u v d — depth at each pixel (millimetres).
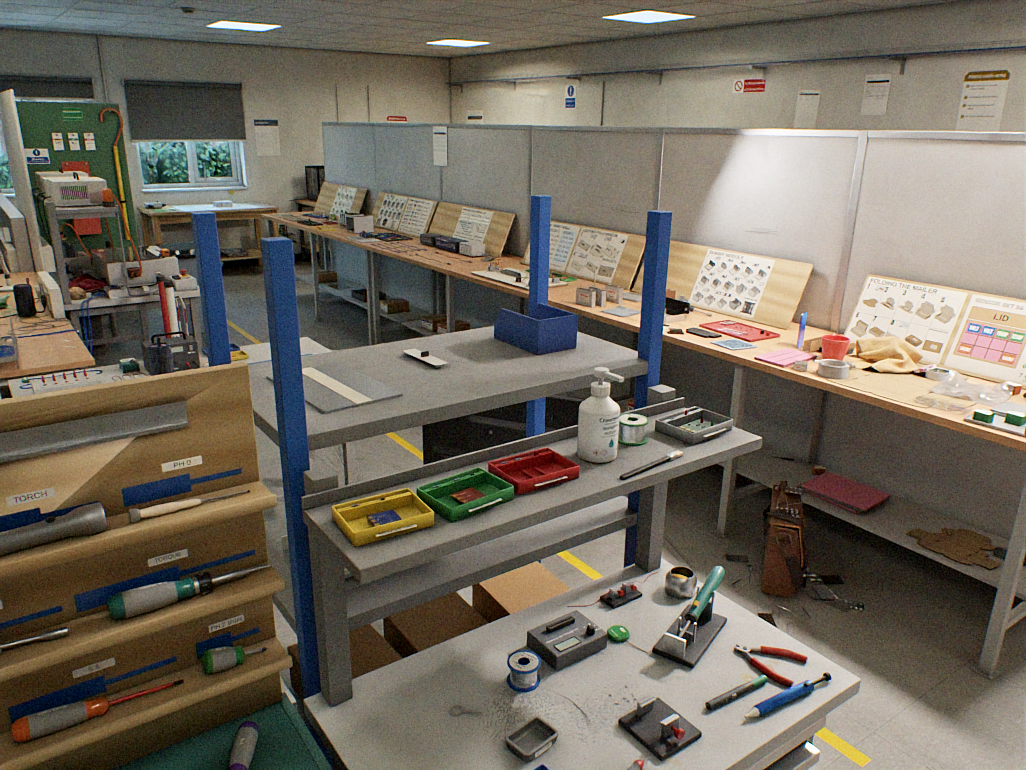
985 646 2638
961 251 3104
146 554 1031
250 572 1108
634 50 7947
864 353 3132
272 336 1143
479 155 5748
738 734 1231
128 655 1054
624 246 4576
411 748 1195
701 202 4132
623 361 1596
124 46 8488
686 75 7464
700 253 4136
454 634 1703
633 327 3697
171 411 997
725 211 4014
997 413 2579
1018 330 2912
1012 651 2776
